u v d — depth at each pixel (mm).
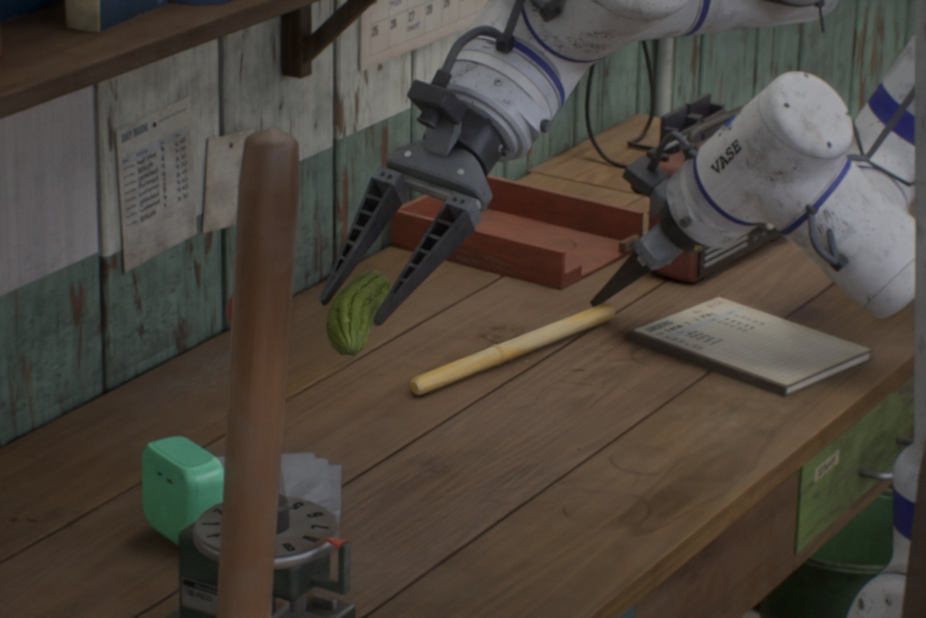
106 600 2291
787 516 2720
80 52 2263
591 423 2660
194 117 2764
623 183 3355
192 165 2773
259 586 1354
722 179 2688
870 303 2697
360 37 2999
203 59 2757
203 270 2834
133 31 2327
